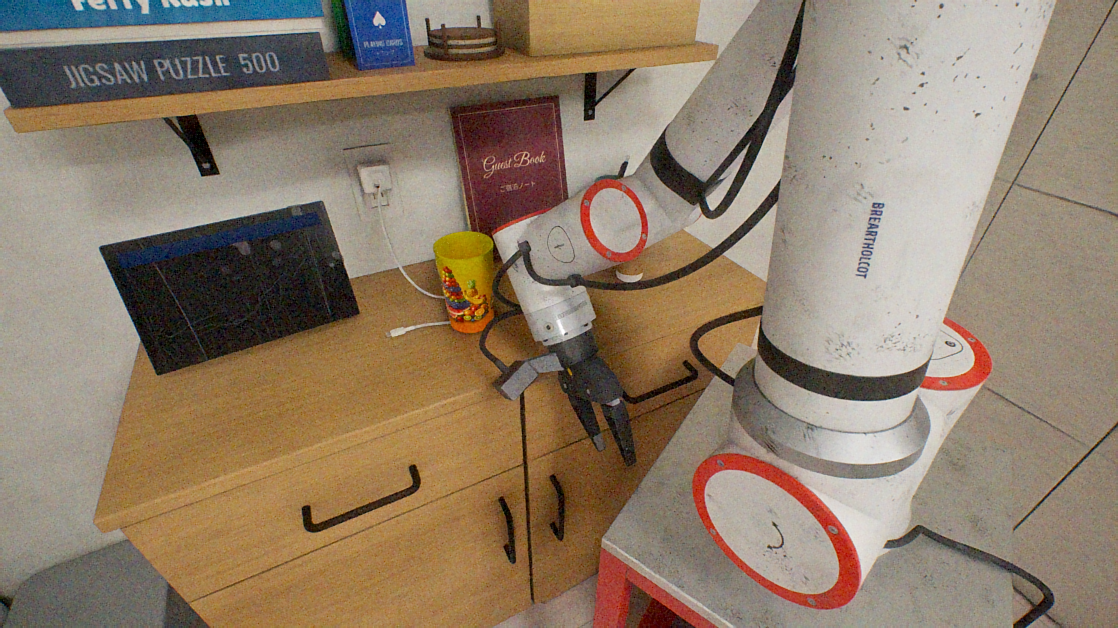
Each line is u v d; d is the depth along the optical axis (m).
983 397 1.142
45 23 0.410
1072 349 0.976
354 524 0.660
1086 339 0.953
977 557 0.476
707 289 0.815
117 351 0.748
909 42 0.192
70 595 0.818
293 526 0.612
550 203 0.889
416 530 0.728
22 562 0.856
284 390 0.628
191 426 0.580
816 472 0.293
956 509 0.517
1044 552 1.114
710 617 0.440
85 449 0.803
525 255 0.515
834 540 0.296
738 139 0.426
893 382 0.266
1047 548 1.107
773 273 0.287
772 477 0.313
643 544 0.486
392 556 0.734
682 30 0.706
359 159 0.755
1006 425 1.115
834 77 0.215
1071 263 0.944
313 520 0.622
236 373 0.653
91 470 0.826
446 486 0.706
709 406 0.633
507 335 0.717
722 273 0.855
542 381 0.681
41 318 0.682
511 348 0.694
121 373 0.767
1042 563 1.124
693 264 0.361
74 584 0.832
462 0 0.712
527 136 0.833
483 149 0.809
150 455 0.547
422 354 0.683
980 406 1.153
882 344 0.255
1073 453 1.019
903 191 0.217
